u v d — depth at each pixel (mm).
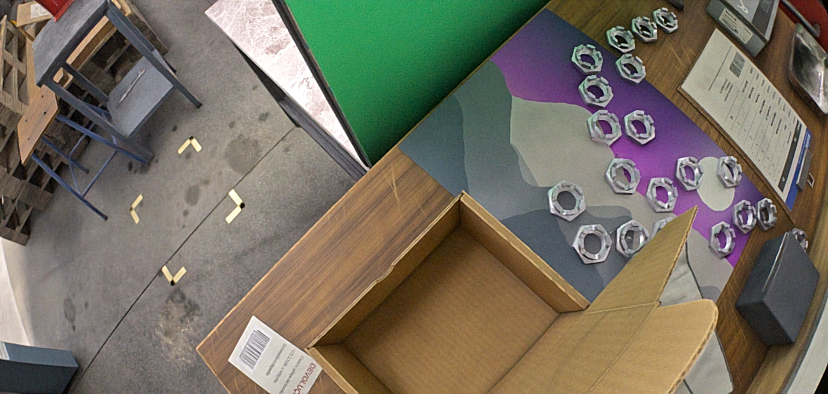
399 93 581
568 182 484
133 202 1621
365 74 487
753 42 508
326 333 383
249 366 474
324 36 387
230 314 500
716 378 385
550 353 340
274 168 1574
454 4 513
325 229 522
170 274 1485
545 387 267
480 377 440
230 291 1436
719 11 537
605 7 588
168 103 1772
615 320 250
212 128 1679
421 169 533
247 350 481
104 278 1519
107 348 1407
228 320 497
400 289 485
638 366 160
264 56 869
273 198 1534
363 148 618
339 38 405
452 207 411
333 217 526
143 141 1723
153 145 1704
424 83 614
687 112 513
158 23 2008
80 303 1494
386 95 558
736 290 420
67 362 1289
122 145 1740
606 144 507
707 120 504
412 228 510
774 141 471
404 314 475
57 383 1244
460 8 531
